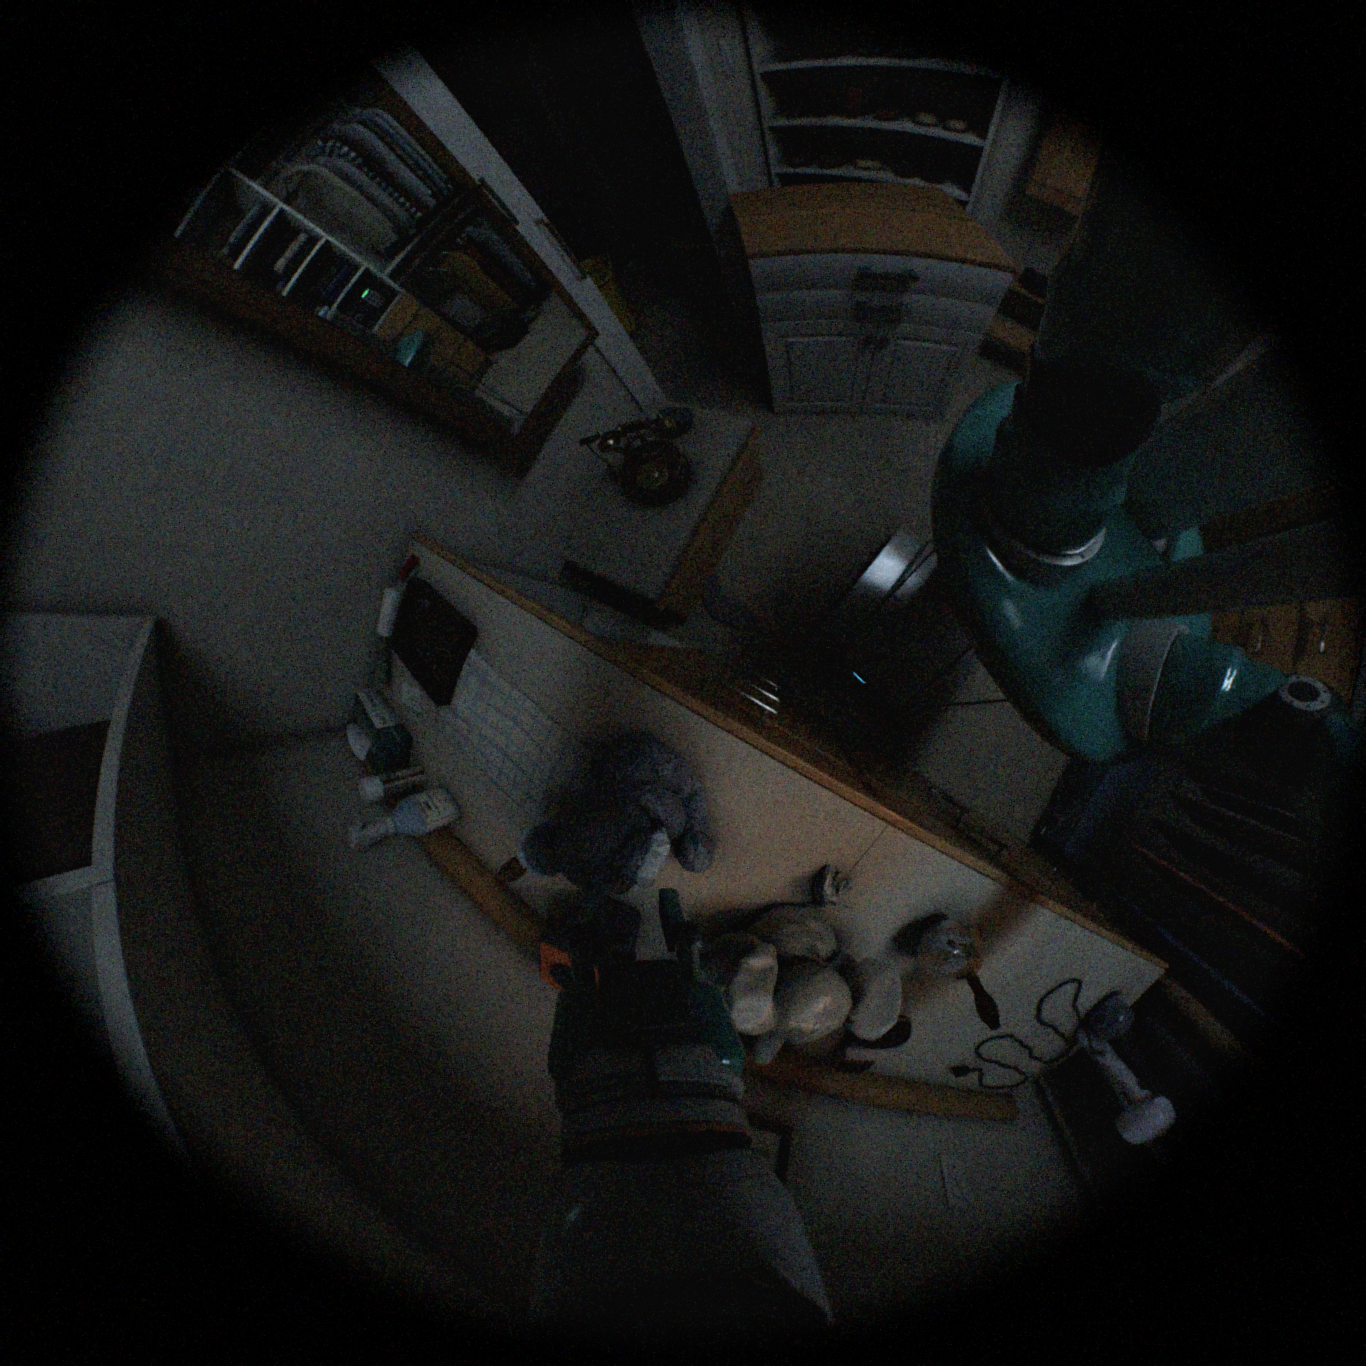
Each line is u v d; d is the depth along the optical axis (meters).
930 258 0.295
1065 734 0.231
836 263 0.406
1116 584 0.161
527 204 0.231
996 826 0.781
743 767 0.396
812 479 1.156
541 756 0.484
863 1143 0.183
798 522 1.187
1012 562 0.235
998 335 0.596
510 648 0.495
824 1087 0.298
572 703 0.463
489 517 0.771
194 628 0.214
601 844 0.263
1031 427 0.131
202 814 0.200
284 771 0.409
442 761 0.572
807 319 0.635
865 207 0.288
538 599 1.082
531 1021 0.328
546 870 0.267
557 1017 0.085
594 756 0.398
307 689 0.495
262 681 0.380
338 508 0.407
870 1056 0.298
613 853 0.263
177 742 0.204
